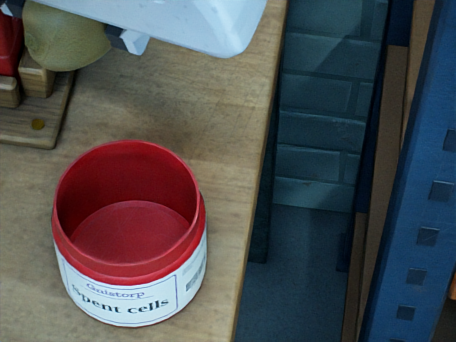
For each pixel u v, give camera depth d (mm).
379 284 791
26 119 737
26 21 578
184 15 501
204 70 768
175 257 631
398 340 849
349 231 1585
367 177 1472
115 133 742
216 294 686
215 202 717
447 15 567
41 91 737
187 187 673
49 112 740
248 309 1622
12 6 593
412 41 846
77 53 584
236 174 728
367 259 1130
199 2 484
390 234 739
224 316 679
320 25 1375
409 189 692
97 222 708
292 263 1659
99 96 756
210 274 693
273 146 1421
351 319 1462
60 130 742
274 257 1663
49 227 707
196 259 652
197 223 640
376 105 1351
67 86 751
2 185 721
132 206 713
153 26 523
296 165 1613
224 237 705
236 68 769
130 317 660
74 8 539
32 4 575
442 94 616
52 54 582
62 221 675
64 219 678
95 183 686
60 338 671
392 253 753
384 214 1156
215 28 500
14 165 729
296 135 1556
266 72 768
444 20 571
